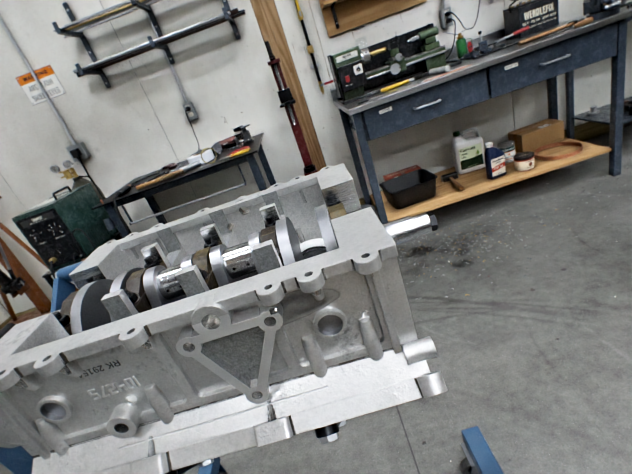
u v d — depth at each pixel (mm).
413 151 2784
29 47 2329
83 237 2166
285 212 652
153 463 391
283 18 2362
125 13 2235
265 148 2696
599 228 1872
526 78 1974
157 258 578
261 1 2316
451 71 1951
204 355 371
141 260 671
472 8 2414
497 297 1676
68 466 421
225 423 406
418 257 2171
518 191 2484
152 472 389
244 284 363
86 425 427
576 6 2453
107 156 2640
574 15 2475
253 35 2390
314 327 385
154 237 645
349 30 2417
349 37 2434
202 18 2331
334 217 481
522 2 2304
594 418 1105
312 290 335
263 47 2423
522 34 2267
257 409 405
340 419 386
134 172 2701
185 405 416
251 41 2403
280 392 408
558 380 1243
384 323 388
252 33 2385
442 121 2706
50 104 2456
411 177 2575
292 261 460
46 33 2305
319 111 2615
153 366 398
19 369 367
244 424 401
